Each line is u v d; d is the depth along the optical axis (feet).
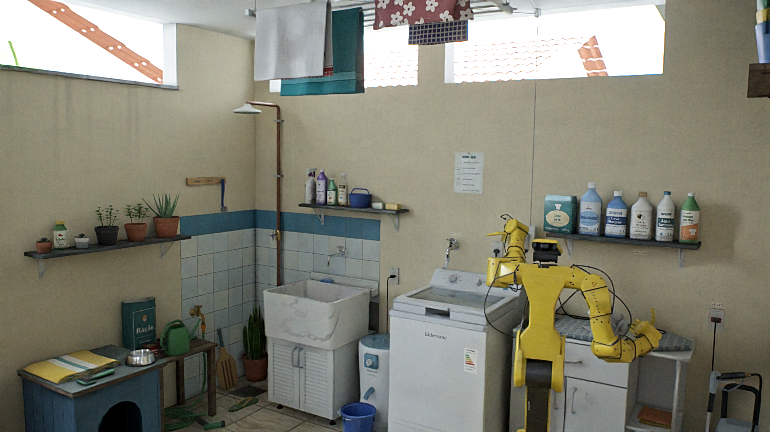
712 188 10.033
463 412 10.467
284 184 14.932
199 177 13.848
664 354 9.460
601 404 10.036
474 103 12.159
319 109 14.201
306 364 12.811
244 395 14.199
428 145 12.772
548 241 8.905
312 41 8.625
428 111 12.712
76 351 11.465
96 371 10.406
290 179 14.819
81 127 11.276
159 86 12.639
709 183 10.052
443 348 10.581
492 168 12.061
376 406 12.300
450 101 12.432
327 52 8.634
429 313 10.913
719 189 9.979
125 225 11.907
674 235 10.397
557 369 8.649
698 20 9.950
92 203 11.575
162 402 11.842
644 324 9.229
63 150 11.000
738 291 9.937
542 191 11.565
